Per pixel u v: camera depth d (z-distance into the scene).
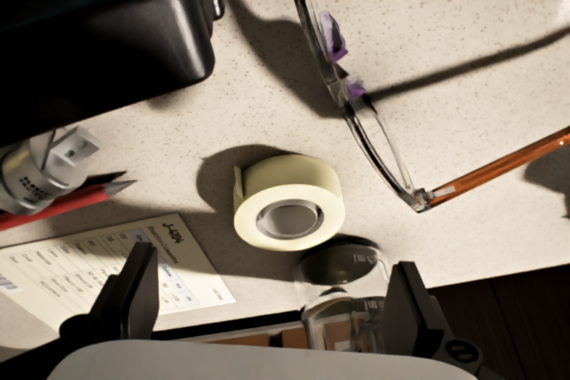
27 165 0.190
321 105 0.212
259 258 0.303
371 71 0.200
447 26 0.186
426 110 0.219
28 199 0.201
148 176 0.237
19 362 0.124
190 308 0.345
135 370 0.101
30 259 0.281
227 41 0.183
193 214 0.263
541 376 1.419
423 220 0.287
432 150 0.240
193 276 0.311
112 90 0.132
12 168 0.195
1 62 0.117
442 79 0.206
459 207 0.280
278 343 2.018
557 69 0.206
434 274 0.340
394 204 0.272
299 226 0.255
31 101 0.127
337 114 0.217
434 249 0.313
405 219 0.284
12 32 0.114
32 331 0.357
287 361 0.107
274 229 0.252
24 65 0.119
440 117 0.223
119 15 0.117
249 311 0.359
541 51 0.198
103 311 0.136
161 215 0.261
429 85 0.208
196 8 0.126
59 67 0.122
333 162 0.241
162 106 0.204
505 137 0.237
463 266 0.335
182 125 0.214
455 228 0.296
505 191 0.272
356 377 0.104
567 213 0.295
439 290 1.647
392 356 0.111
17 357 0.126
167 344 0.109
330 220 0.246
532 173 0.261
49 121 0.133
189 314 0.354
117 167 0.230
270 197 0.227
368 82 0.204
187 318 0.359
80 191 0.233
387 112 0.218
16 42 0.115
